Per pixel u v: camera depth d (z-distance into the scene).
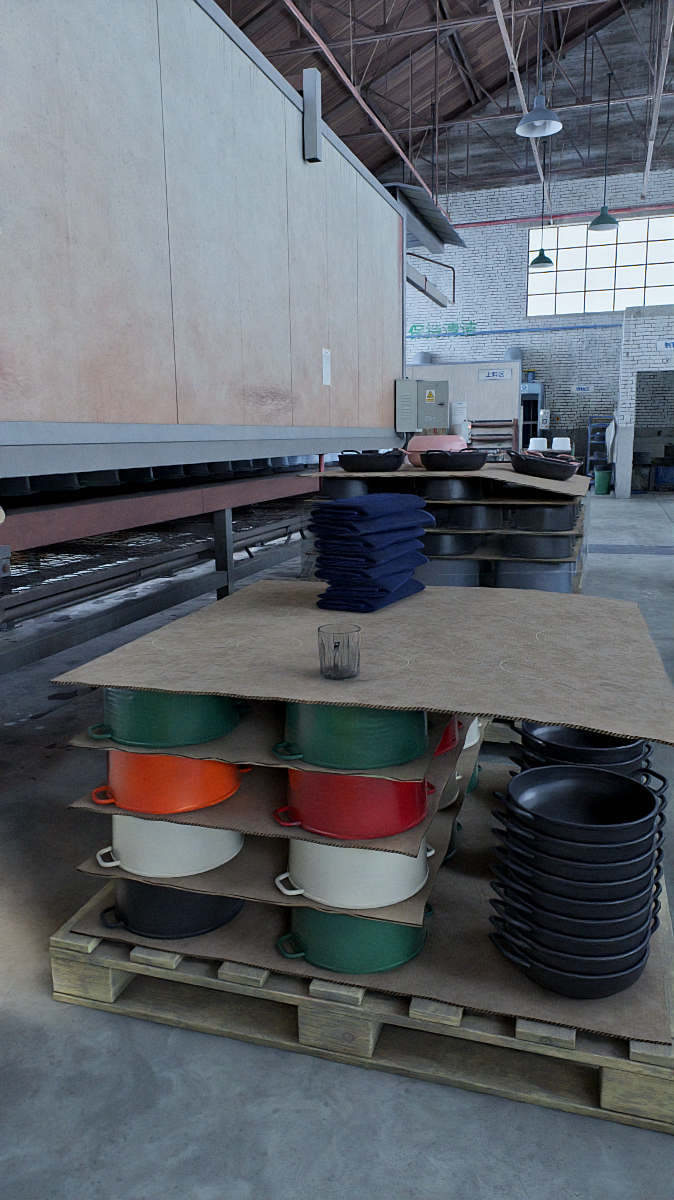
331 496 2.988
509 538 2.849
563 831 1.369
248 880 1.595
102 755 2.986
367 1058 1.486
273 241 4.144
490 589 2.369
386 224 6.161
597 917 1.382
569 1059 1.364
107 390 2.830
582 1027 1.374
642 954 1.440
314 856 1.509
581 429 17.857
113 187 2.811
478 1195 1.235
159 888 1.622
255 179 3.906
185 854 1.610
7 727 3.473
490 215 17.644
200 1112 1.396
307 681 1.507
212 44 3.440
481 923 1.671
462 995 1.458
